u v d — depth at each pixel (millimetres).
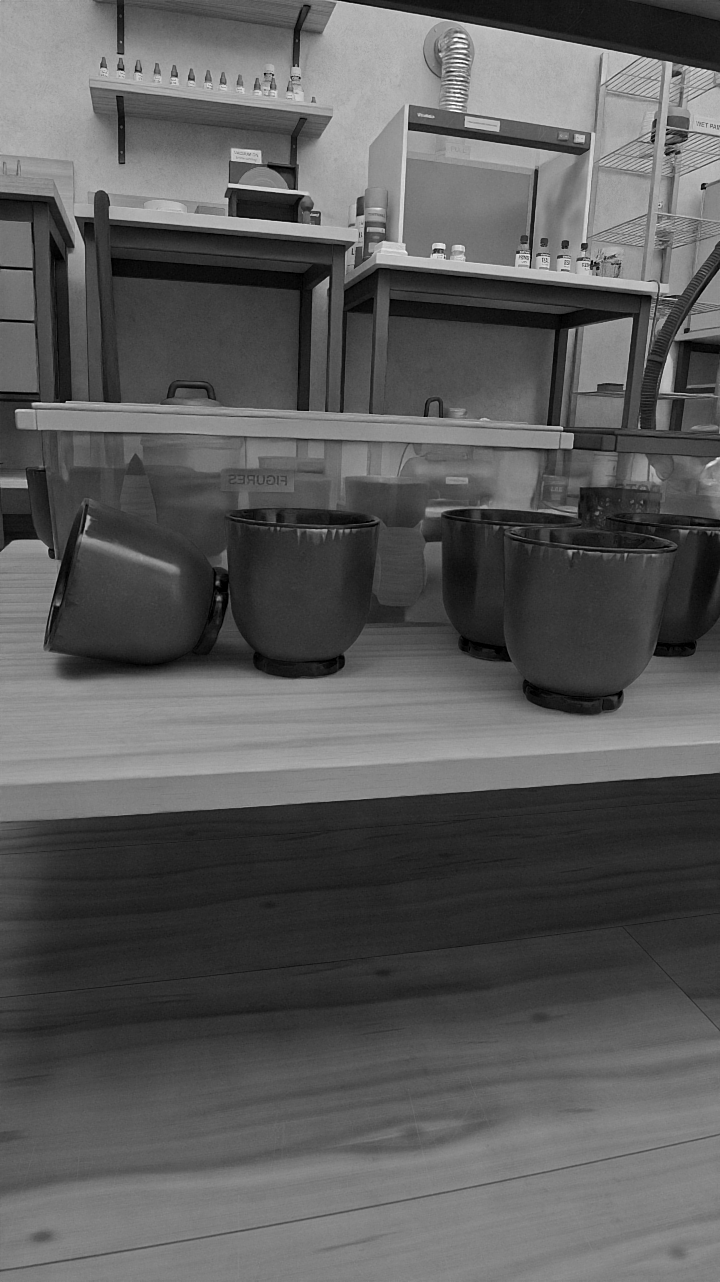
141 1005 522
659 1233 380
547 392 2941
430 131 2191
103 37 2329
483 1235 377
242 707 423
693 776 923
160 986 541
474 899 661
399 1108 450
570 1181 408
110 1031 498
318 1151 420
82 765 344
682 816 822
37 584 707
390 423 550
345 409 2783
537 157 2717
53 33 2296
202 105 2295
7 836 724
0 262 1912
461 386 2859
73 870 675
